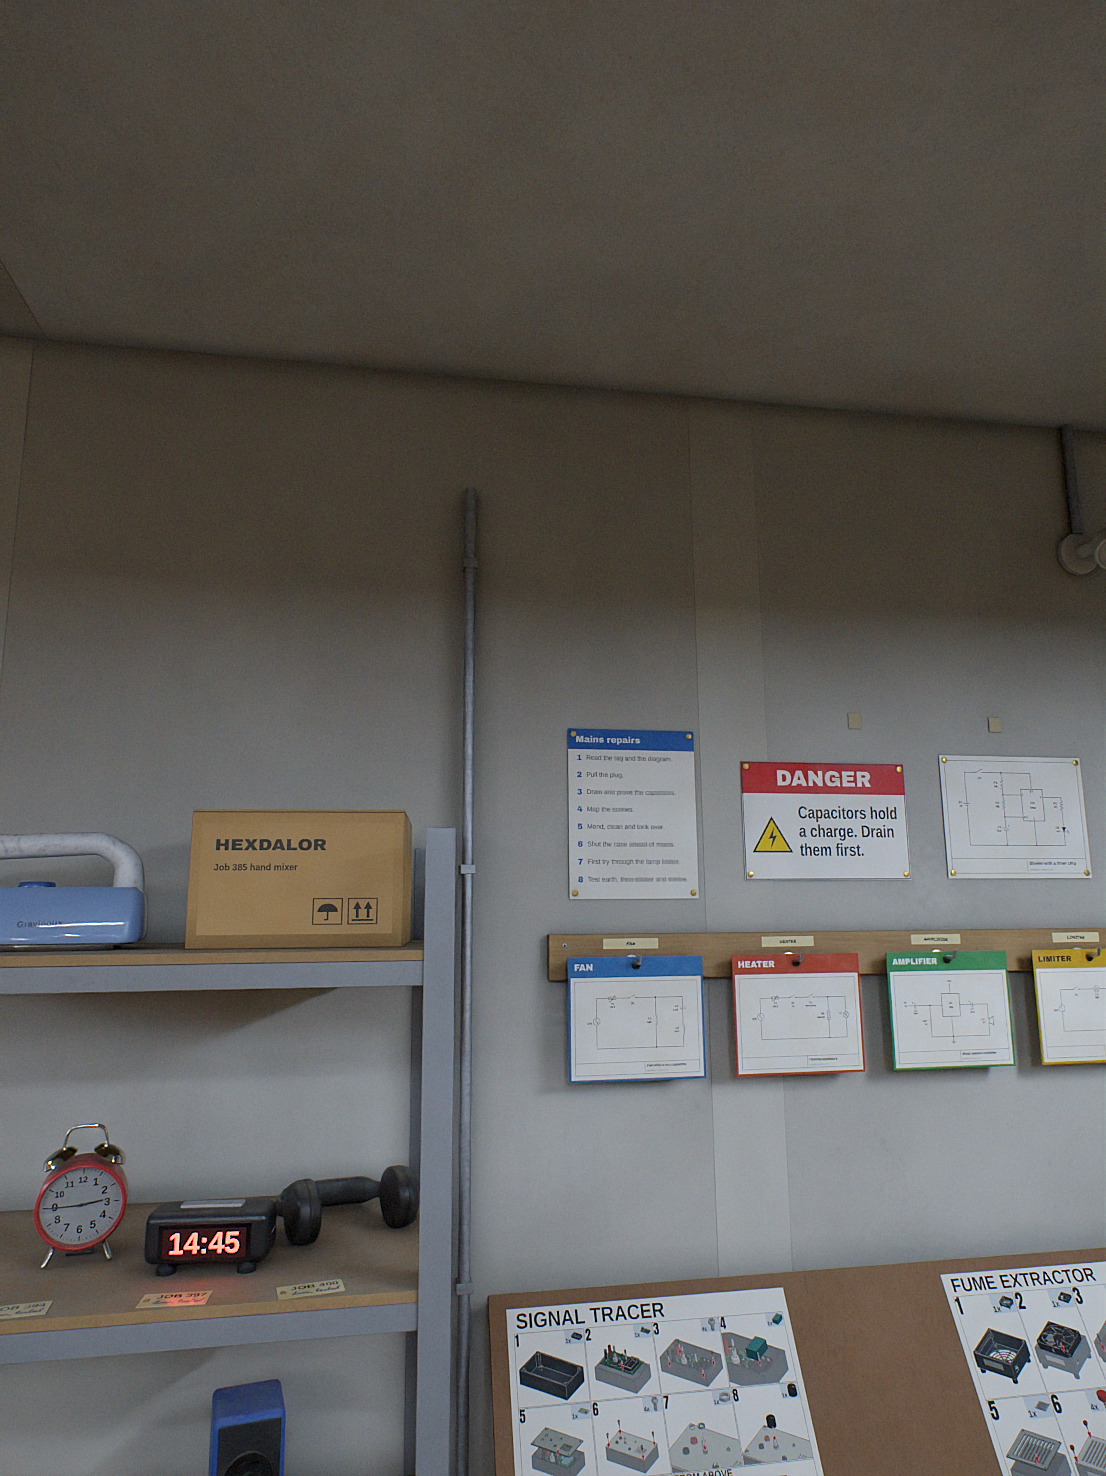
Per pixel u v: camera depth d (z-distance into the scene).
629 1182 1.473
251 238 1.319
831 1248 1.509
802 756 1.648
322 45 1.026
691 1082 1.517
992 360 1.628
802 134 1.149
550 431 1.674
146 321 1.503
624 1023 1.468
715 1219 1.486
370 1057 1.440
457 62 1.048
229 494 1.555
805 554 1.718
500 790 1.547
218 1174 1.377
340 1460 1.340
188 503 1.541
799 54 1.041
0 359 1.529
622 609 1.639
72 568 1.491
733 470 1.722
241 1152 1.387
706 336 1.554
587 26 1.006
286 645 1.528
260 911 1.168
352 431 1.611
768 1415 1.333
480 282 1.416
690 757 1.610
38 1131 1.347
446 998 1.089
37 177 1.207
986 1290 1.481
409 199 1.249
